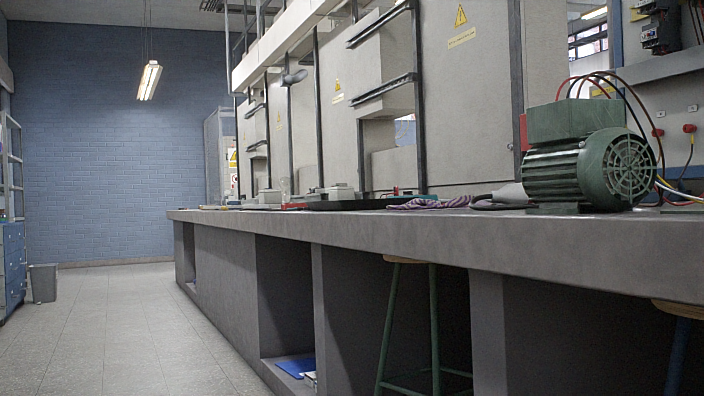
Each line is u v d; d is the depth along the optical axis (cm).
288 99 506.1
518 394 119.4
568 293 123.7
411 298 233.3
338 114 402.5
